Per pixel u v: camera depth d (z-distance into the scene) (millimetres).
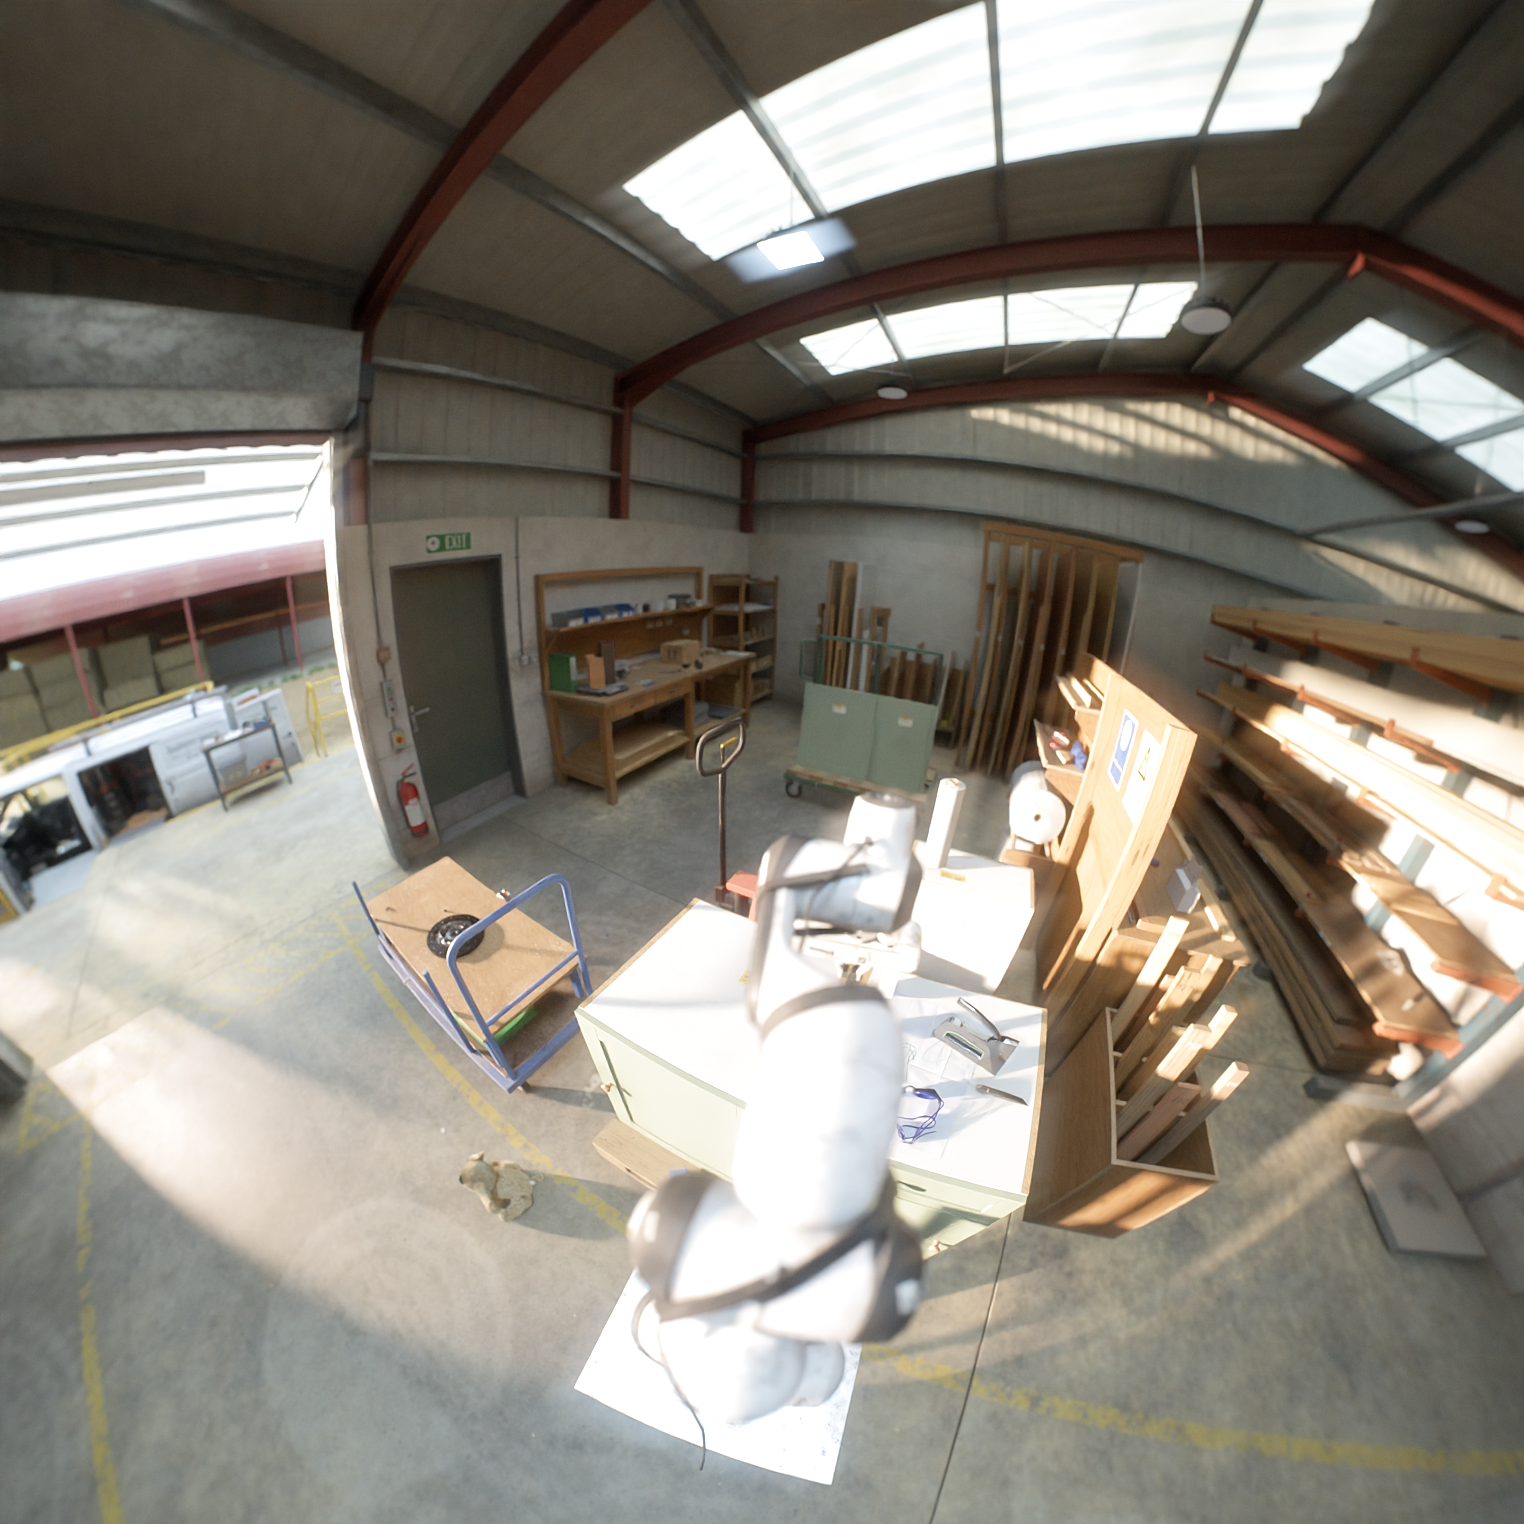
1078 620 3683
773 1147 219
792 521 5930
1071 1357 503
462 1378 474
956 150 1021
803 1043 286
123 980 1145
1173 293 1652
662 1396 309
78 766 1869
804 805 3947
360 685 2252
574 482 3610
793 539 5838
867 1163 207
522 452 3026
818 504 5664
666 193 1390
